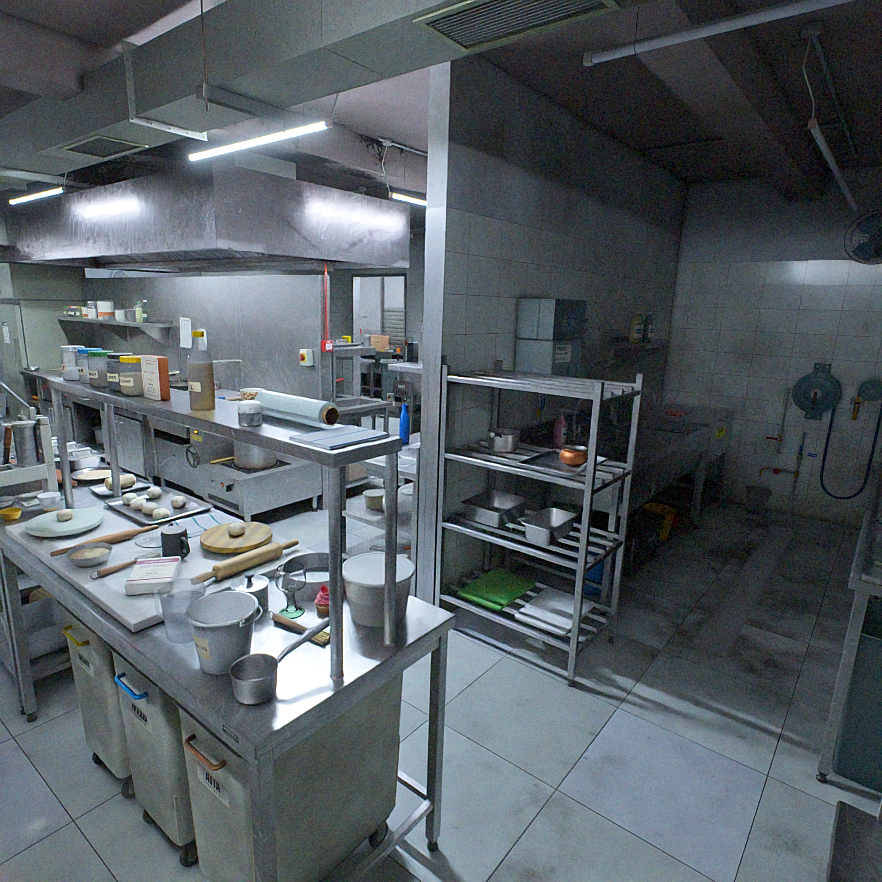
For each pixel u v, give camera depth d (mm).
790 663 2998
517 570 3967
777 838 1992
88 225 4859
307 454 1330
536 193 3351
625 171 4241
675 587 3790
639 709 2618
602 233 4117
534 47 2651
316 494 4907
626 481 2923
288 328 4881
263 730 1240
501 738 2416
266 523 4670
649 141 4059
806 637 3246
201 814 1595
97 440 6163
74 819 1985
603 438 4351
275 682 1342
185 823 1759
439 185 2753
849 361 4793
